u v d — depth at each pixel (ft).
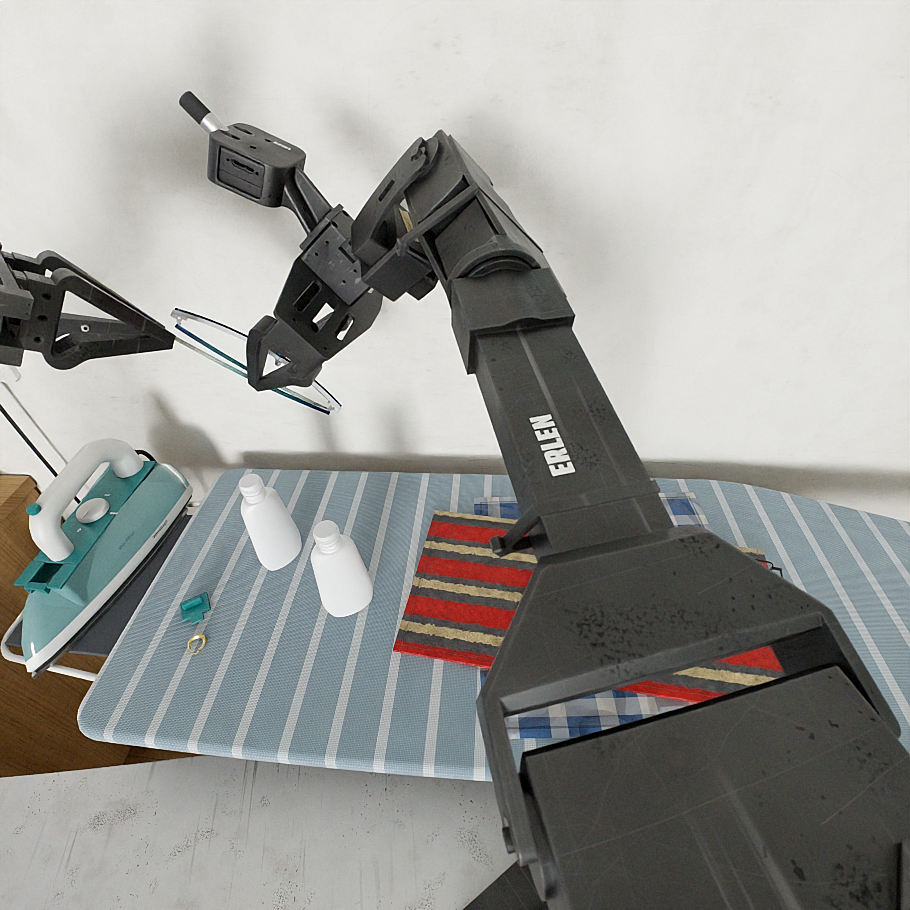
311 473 2.272
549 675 0.379
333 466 2.492
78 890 1.338
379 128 1.449
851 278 1.631
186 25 1.294
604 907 0.282
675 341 1.861
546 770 0.346
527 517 0.492
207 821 1.478
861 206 1.472
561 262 1.690
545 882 0.316
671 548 0.439
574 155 1.459
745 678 1.454
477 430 2.251
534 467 0.509
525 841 0.321
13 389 2.298
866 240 1.540
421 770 1.335
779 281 1.665
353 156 1.508
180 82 1.393
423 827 1.454
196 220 1.680
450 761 1.340
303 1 1.247
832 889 0.278
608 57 1.284
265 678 1.541
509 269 0.677
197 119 0.861
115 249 1.772
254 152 0.864
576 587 0.417
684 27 1.222
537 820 0.331
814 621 0.411
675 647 0.389
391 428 2.284
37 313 0.777
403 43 1.299
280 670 1.560
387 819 1.474
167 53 1.343
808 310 1.726
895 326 1.733
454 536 1.936
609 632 0.396
